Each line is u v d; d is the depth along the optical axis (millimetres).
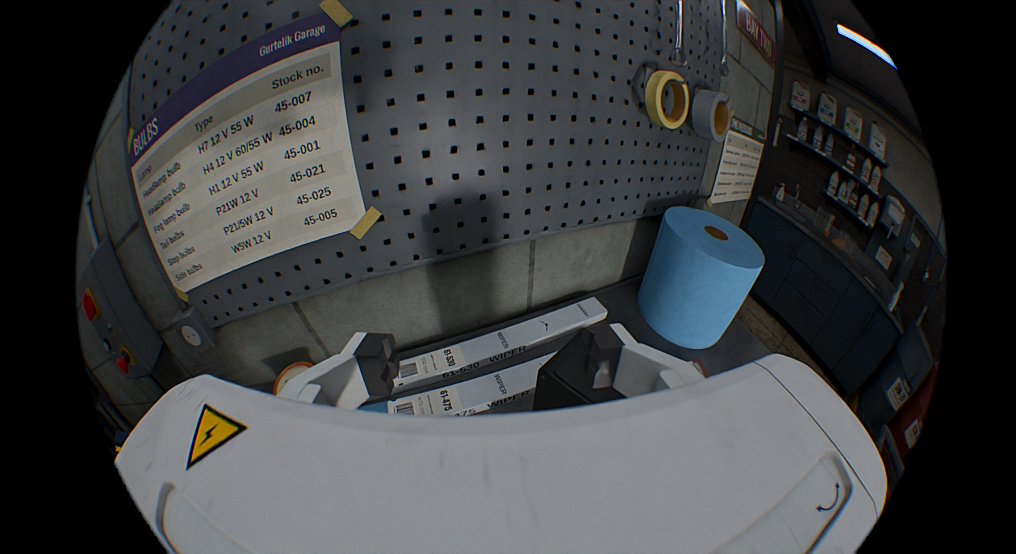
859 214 813
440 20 219
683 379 63
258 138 200
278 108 195
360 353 77
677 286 481
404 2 187
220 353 321
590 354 95
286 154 233
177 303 208
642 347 82
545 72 309
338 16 162
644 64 359
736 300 423
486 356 496
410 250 393
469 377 486
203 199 186
